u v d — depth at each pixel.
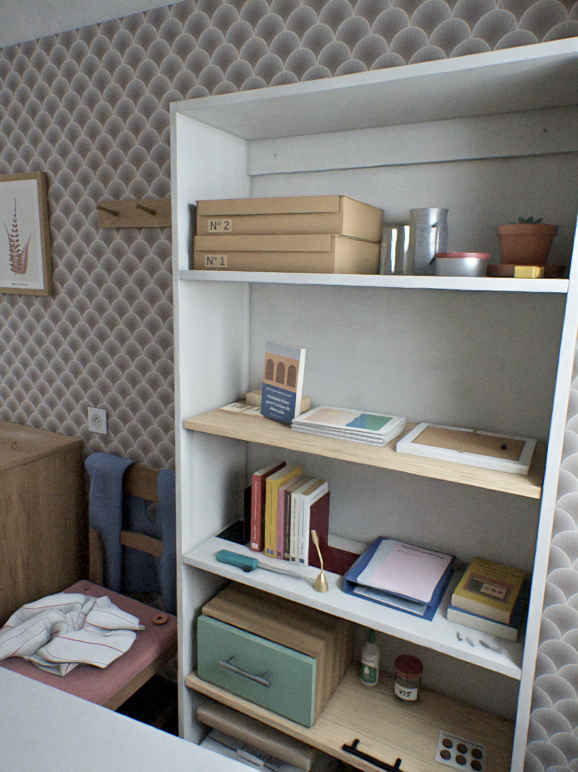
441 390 1.242
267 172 1.346
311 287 1.358
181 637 1.364
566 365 0.853
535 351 1.135
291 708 1.251
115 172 1.637
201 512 1.369
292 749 1.295
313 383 1.397
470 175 1.142
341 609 1.123
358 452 1.057
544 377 1.135
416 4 1.165
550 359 1.124
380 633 1.418
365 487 1.373
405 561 1.242
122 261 1.680
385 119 1.139
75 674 1.361
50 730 0.836
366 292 1.291
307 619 1.327
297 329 1.395
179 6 1.442
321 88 0.971
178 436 1.264
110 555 1.732
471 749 1.201
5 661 1.401
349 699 1.331
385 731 1.242
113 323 1.740
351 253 1.103
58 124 1.717
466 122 1.114
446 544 1.294
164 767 0.778
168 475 1.592
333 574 1.250
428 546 1.317
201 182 1.222
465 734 1.241
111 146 1.629
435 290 1.213
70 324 1.836
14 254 1.889
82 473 1.900
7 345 2.015
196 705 1.452
